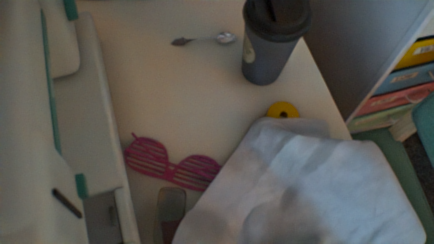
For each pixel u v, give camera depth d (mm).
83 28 575
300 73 656
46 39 394
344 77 1179
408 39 860
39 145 279
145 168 562
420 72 1071
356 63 1099
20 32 317
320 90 644
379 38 971
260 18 502
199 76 640
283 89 640
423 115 800
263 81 624
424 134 803
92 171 477
